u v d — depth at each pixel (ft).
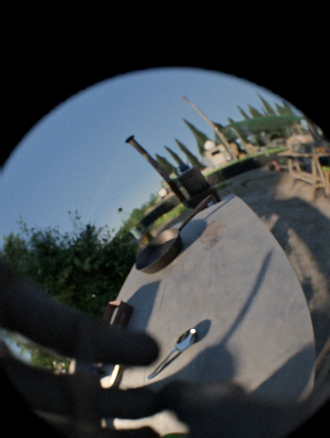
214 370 0.359
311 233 1.839
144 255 1.635
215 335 0.479
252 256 0.614
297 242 2.214
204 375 0.364
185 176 3.158
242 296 0.517
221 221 1.098
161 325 0.731
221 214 1.196
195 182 3.267
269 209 3.868
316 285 1.296
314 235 1.721
